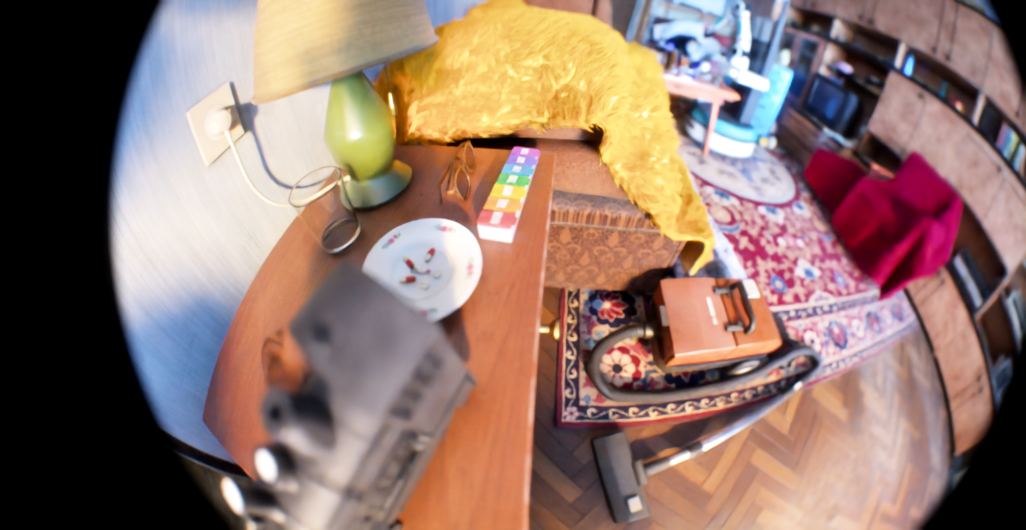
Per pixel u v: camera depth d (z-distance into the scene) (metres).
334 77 0.164
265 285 0.204
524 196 0.351
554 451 0.561
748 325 0.620
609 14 1.279
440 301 0.237
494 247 0.316
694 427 0.621
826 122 1.874
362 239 0.293
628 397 0.656
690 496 0.460
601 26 0.708
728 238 1.234
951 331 0.473
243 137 0.196
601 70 0.448
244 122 0.191
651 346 0.760
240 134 0.185
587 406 0.660
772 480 0.450
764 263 1.132
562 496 0.468
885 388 0.578
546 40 0.458
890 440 0.371
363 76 0.260
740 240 1.233
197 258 0.118
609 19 1.303
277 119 0.261
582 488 0.488
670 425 0.629
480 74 0.477
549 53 0.457
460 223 0.337
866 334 0.815
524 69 0.466
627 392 0.667
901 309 0.909
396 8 0.187
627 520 0.399
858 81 1.455
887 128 1.213
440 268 0.276
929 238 0.614
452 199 0.368
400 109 0.498
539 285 0.286
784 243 1.256
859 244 1.128
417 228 0.298
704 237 0.612
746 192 1.576
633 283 0.882
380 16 0.175
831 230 1.418
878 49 1.285
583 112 0.460
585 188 0.653
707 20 3.145
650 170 0.587
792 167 2.046
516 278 0.289
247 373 0.121
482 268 0.292
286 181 0.306
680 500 0.454
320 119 0.369
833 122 1.793
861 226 1.130
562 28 0.479
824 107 1.865
